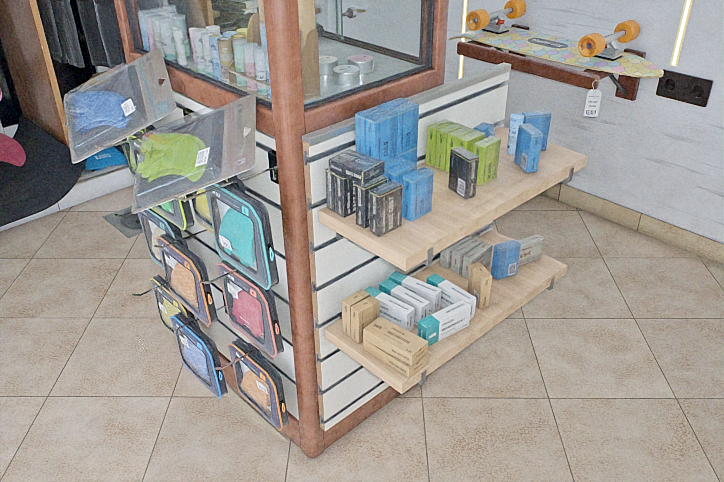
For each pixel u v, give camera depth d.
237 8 3.090
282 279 1.361
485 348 1.914
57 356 1.907
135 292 2.162
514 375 1.820
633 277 2.201
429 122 1.363
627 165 2.380
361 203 1.148
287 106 1.119
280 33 1.055
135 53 1.459
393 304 1.358
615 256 2.307
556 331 1.974
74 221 2.553
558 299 2.105
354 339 1.340
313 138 1.153
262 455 1.601
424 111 1.339
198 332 1.545
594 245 2.368
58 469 1.573
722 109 2.074
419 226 1.176
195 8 2.840
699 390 1.765
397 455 1.596
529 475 1.543
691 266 2.251
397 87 1.284
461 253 1.509
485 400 1.743
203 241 1.576
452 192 1.281
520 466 1.565
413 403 1.737
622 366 1.845
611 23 2.230
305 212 1.240
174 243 1.424
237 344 1.509
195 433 1.661
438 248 1.149
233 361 1.435
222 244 1.274
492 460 1.580
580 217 2.535
